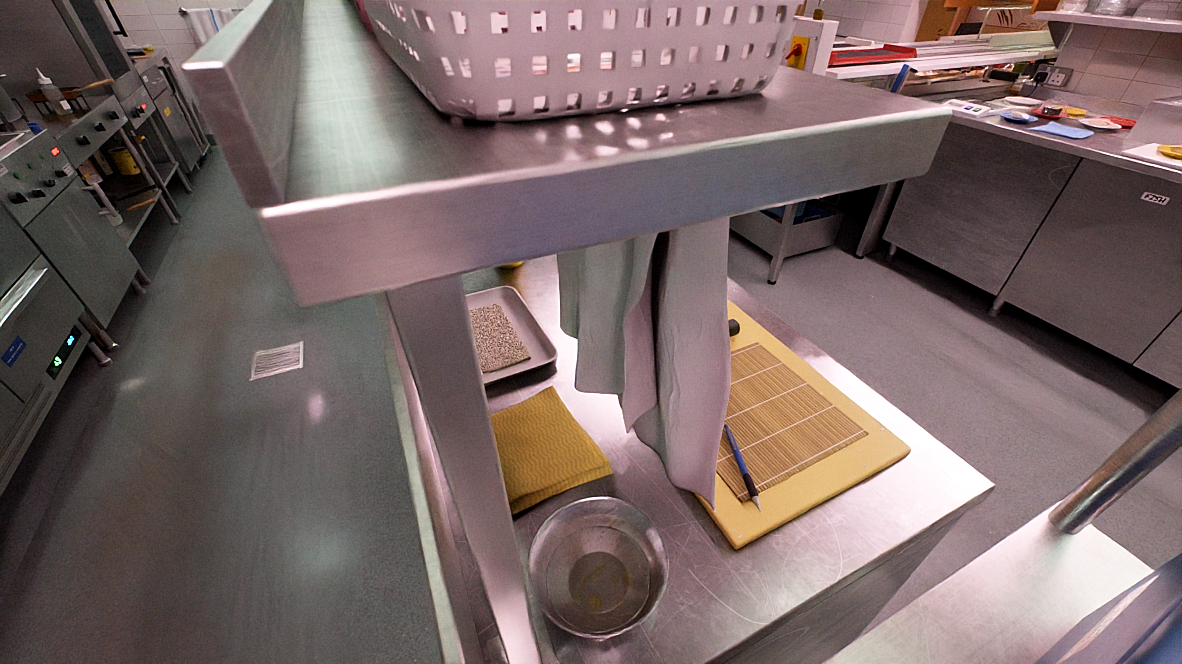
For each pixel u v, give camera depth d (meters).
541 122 0.174
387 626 1.275
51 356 1.699
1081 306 2.057
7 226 1.672
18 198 1.728
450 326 0.206
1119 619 0.334
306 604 1.314
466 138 0.157
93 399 1.896
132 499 1.555
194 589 1.340
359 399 1.920
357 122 0.170
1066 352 2.228
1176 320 1.809
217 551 1.426
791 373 0.799
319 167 0.134
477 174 0.132
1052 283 2.128
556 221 0.149
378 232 0.127
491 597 0.353
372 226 0.126
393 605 1.316
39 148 1.953
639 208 0.160
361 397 1.929
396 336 0.638
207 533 1.469
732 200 0.177
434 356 0.211
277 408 1.875
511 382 0.797
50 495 1.561
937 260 2.559
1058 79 2.439
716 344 0.412
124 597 1.320
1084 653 0.319
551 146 0.152
